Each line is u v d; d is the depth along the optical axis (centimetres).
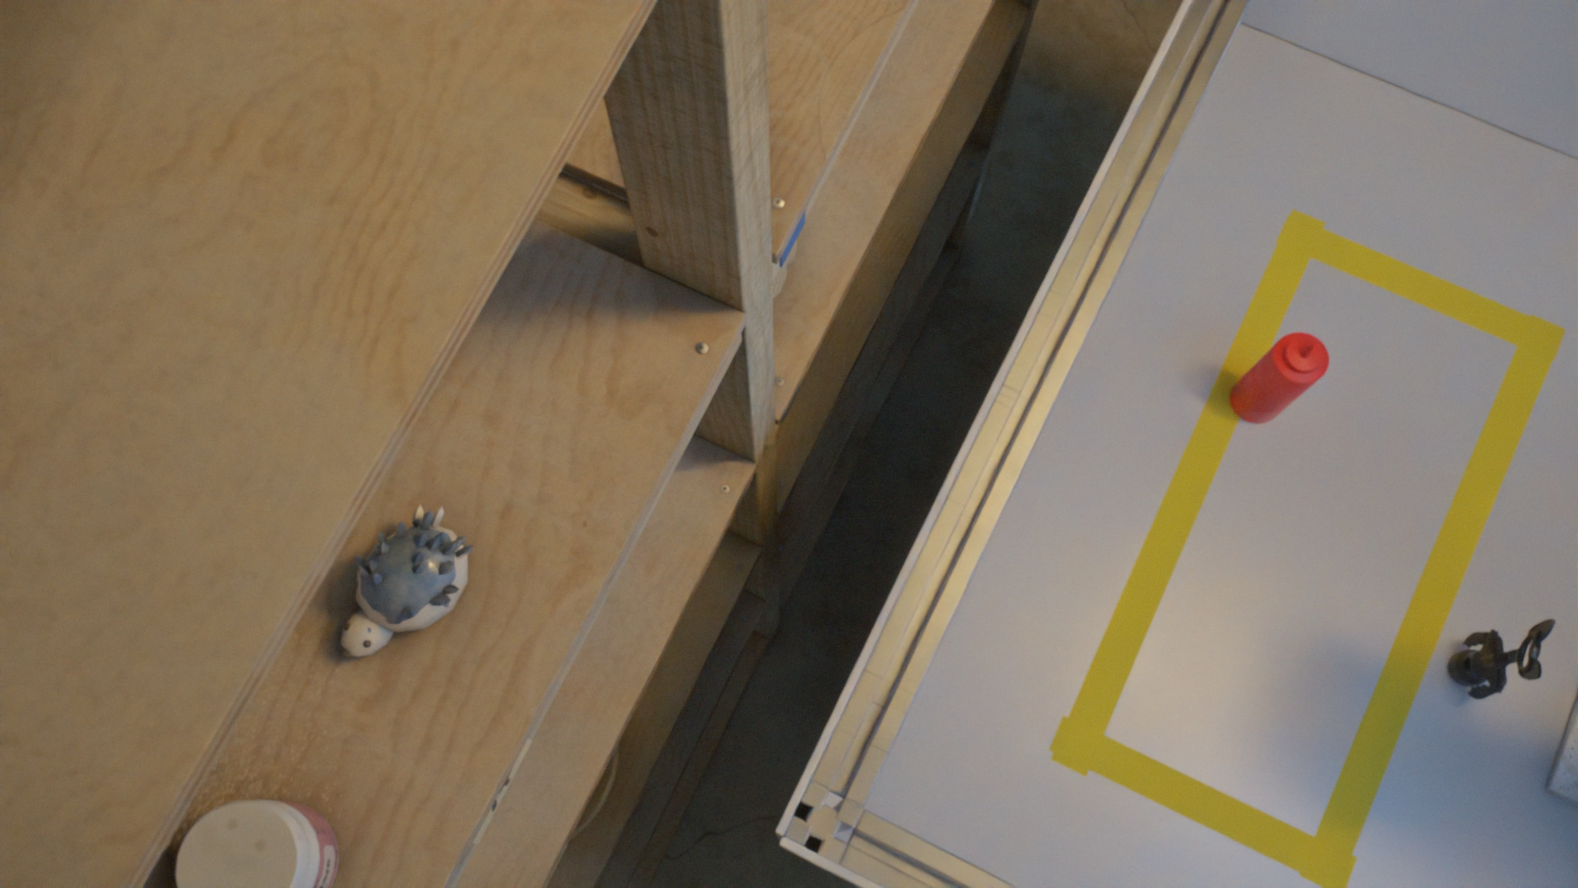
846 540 240.3
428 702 81.8
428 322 44.3
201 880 73.2
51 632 41.9
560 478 85.1
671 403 86.2
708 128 66.5
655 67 63.3
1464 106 181.2
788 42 92.5
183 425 43.4
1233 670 164.5
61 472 43.1
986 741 162.5
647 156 72.7
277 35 46.8
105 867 40.2
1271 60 184.3
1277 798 160.9
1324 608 166.3
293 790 80.6
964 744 162.5
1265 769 161.7
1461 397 172.8
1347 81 183.5
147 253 44.9
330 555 43.0
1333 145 181.3
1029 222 255.0
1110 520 169.0
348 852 79.7
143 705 41.3
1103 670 164.5
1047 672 164.5
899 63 132.0
